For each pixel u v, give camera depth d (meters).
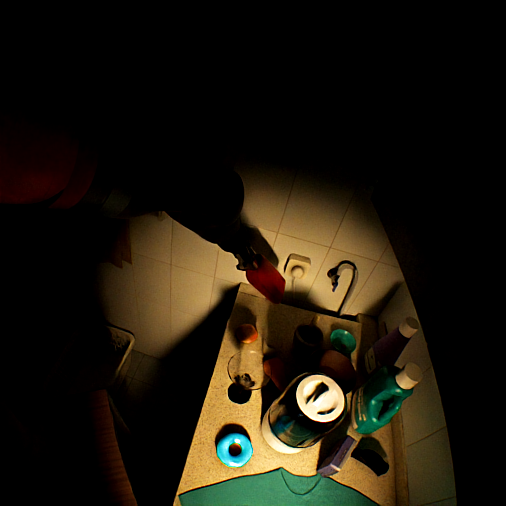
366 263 0.992
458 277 0.311
